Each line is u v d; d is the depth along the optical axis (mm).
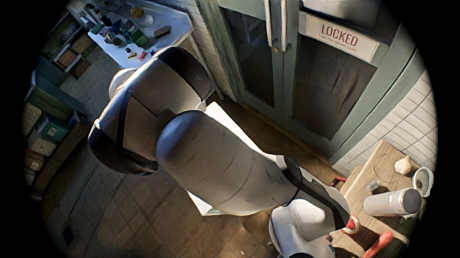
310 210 364
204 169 209
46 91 1857
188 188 229
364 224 616
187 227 1505
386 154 681
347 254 595
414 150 618
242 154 238
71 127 2087
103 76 2668
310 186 285
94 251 1627
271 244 1301
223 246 1380
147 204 1676
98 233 1691
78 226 1784
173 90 246
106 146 229
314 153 1468
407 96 492
